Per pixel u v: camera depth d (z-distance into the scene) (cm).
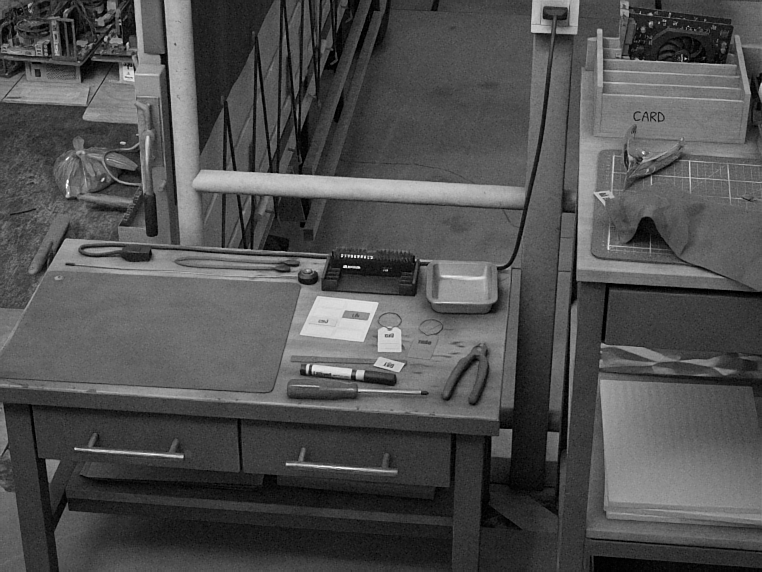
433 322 251.4
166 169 286.0
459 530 242.9
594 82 238.3
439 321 251.3
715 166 218.4
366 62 590.4
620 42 238.5
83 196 372.0
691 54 234.3
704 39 231.3
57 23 424.2
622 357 250.7
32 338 246.6
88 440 241.1
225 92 333.0
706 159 220.2
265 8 373.4
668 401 236.9
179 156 266.1
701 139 225.4
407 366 240.8
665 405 236.0
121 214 376.8
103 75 444.6
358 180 266.4
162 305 255.0
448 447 234.5
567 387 276.4
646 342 199.7
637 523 217.7
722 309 196.3
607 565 255.7
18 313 338.6
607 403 236.4
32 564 255.6
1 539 276.7
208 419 236.8
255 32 360.1
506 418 285.1
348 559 272.6
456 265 261.7
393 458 236.6
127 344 245.3
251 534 278.1
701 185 213.6
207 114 315.8
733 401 237.0
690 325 197.9
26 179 391.8
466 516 241.4
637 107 224.1
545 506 285.0
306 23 441.9
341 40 542.3
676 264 196.2
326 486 260.2
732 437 229.3
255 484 259.2
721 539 215.0
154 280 261.6
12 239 366.4
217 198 335.7
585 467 211.1
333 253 263.7
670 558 216.9
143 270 264.5
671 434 229.9
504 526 280.3
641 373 248.1
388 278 262.0
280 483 261.3
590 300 198.6
